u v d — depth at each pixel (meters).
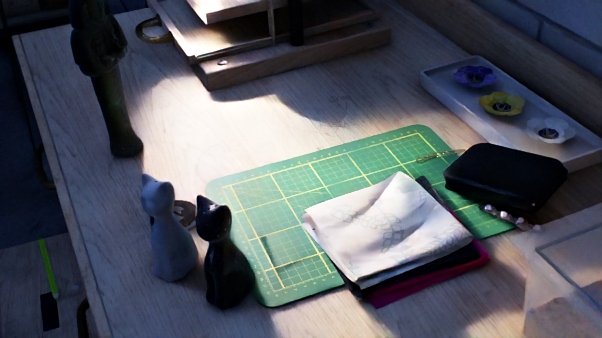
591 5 0.854
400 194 0.793
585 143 0.863
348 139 0.913
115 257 0.756
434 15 1.140
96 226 0.798
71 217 0.812
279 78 1.048
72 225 0.800
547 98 0.945
